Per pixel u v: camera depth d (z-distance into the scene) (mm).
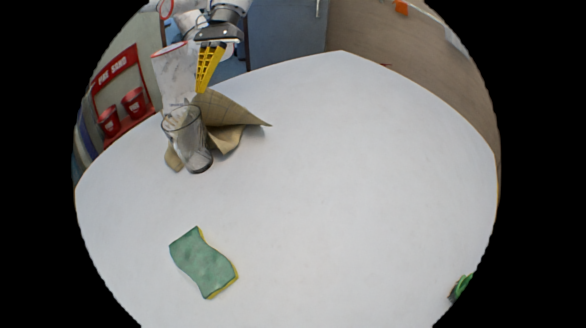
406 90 697
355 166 395
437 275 223
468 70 722
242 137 449
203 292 206
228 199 339
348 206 333
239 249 279
